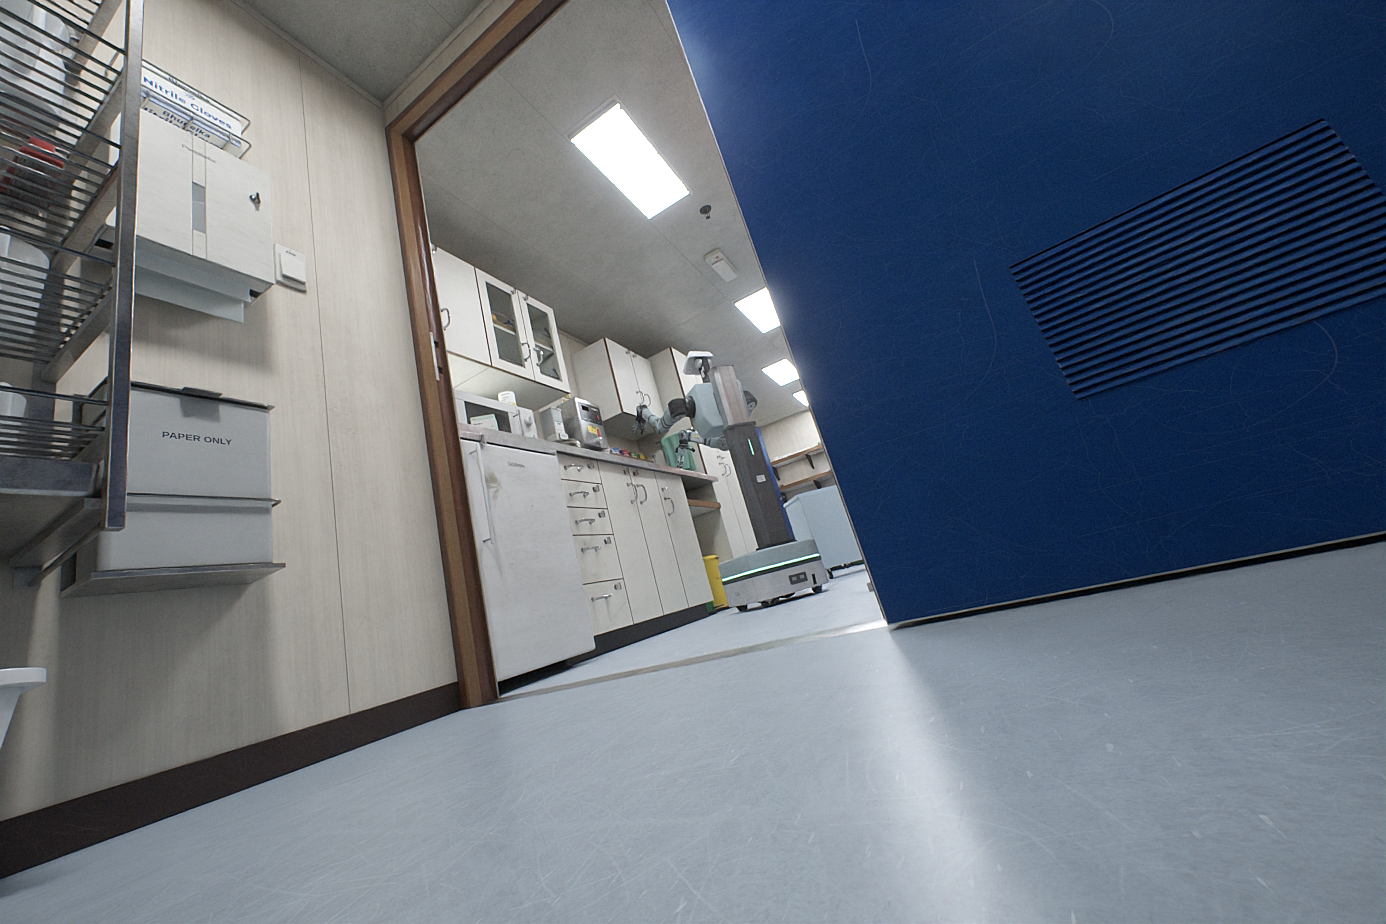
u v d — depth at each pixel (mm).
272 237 1436
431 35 1844
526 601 1731
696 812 341
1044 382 770
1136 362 715
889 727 406
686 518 3212
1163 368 695
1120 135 745
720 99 1145
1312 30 647
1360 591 435
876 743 379
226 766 974
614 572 2377
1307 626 387
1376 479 588
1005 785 273
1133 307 720
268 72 1618
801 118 1031
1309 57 647
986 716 376
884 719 428
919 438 858
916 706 439
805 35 1042
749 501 2636
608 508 2519
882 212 925
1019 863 210
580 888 282
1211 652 385
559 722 818
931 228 877
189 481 978
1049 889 191
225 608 1061
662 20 1988
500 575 1676
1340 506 601
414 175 1933
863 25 976
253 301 1297
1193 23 711
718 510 3785
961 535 812
